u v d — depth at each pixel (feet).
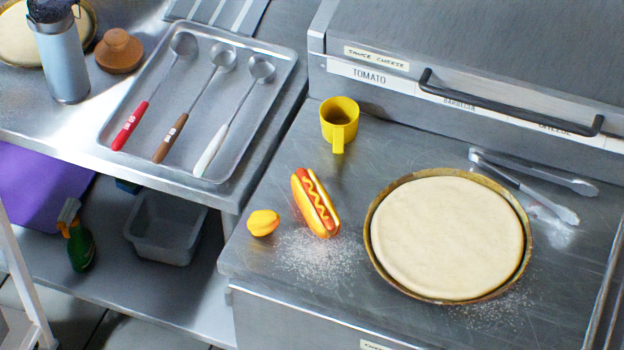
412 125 7.295
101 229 9.424
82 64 7.258
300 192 6.820
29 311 8.926
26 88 7.554
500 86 6.731
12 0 7.999
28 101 7.483
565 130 6.553
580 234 6.769
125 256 9.254
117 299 9.003
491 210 6.835
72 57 7.128
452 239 6.705
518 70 6.692
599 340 6.517
